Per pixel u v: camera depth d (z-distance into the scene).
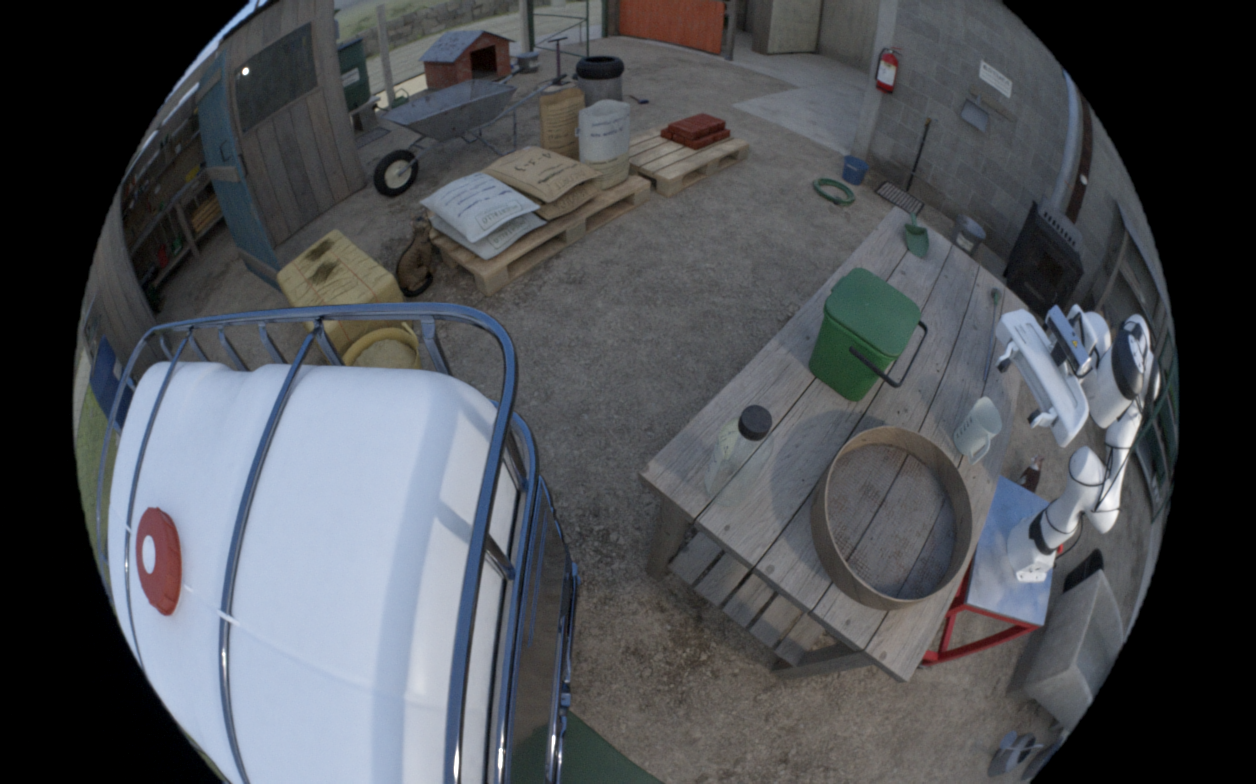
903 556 0.804
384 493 0.519
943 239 1.435
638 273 2.415
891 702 1.267
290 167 2.369
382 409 0.582
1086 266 2.027
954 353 1.106
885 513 0.843
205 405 0.589
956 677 1.271
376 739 0.355
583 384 2.028
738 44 6.007
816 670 1.090
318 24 1.586
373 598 0.449
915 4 1.724
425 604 0.477
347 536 0.482
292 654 0.389
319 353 2.120
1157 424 1.281
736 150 3.040
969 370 1.075
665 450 0.936
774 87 4.496
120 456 0.485
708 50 5.223
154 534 0.379
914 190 3.178
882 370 0.889
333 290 1.858
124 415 1.370
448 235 2.375
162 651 0.289
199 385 0.621
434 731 0.407
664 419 1.941
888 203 3.047
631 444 1.877
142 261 2.319
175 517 0.451
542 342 2.151
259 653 0.374
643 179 2.701
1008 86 1.648
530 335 2.174
